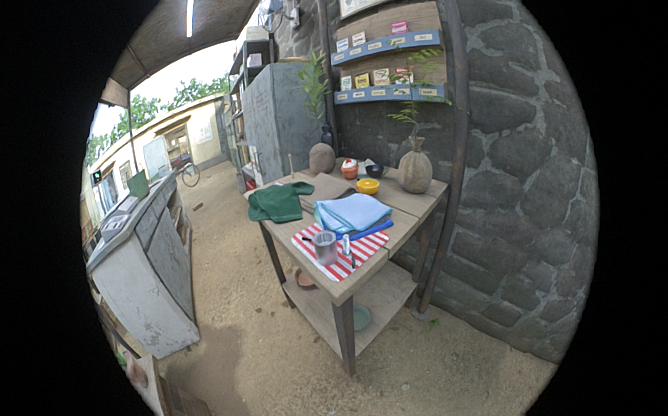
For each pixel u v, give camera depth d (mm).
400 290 860
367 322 728
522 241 457
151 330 465
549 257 327
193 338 725
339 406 553
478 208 622
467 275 736
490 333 644
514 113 348
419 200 553
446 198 741
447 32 403
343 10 638
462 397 426
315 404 562
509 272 526
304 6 825
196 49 1346
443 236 691
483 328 685
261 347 830
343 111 1023
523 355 389
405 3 437
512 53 235
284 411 510
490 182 533
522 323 451
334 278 326
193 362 605
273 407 520
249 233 1873
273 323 982
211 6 689
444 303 895
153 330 479
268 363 745
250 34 1071
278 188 610
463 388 468
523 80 257
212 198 2971
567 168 198
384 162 950
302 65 807
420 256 810
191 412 230
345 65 802
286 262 1469
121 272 327
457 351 672
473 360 579
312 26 883
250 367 703
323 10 662
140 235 499
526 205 419
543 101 221
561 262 260
